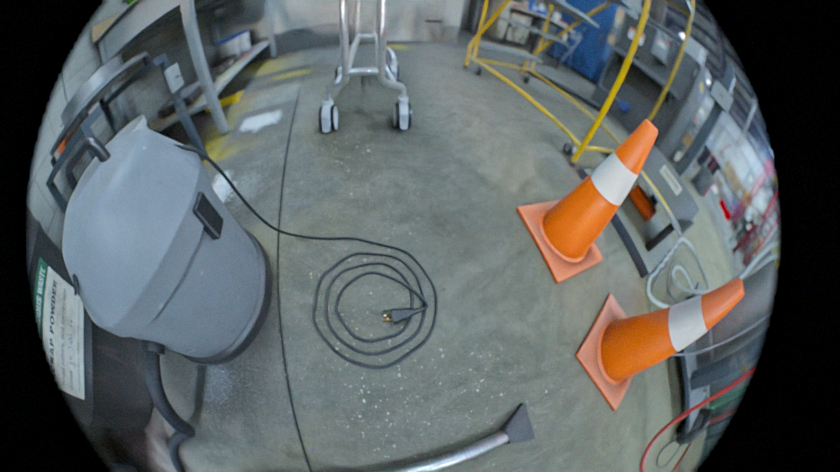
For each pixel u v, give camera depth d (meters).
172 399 0.275
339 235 0.593
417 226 0.627
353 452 0.317
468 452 0.302
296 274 0.524
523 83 1.512
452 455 0.302
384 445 0.332
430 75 1.302
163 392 0.157
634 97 1.301
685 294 0.526
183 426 0.173
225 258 0.298
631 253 0.621
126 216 0.122
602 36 1.893
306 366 0.410
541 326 0.488
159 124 0.621
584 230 0.506
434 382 0.415
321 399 0.375
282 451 0.291
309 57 1.532
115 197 0.107
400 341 0.461
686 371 0.246
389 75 0.710
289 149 0.782
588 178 0.477
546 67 2.300
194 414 0.278
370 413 0.370
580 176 0.838
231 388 0.348
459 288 0.537
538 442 0.322
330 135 0.837
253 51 1.220
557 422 0.345
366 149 0.796
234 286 0.320
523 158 0.858
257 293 0.397
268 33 1.368
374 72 0.619
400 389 0.404
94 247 0.082
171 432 0.214
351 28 1.699
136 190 0.135
